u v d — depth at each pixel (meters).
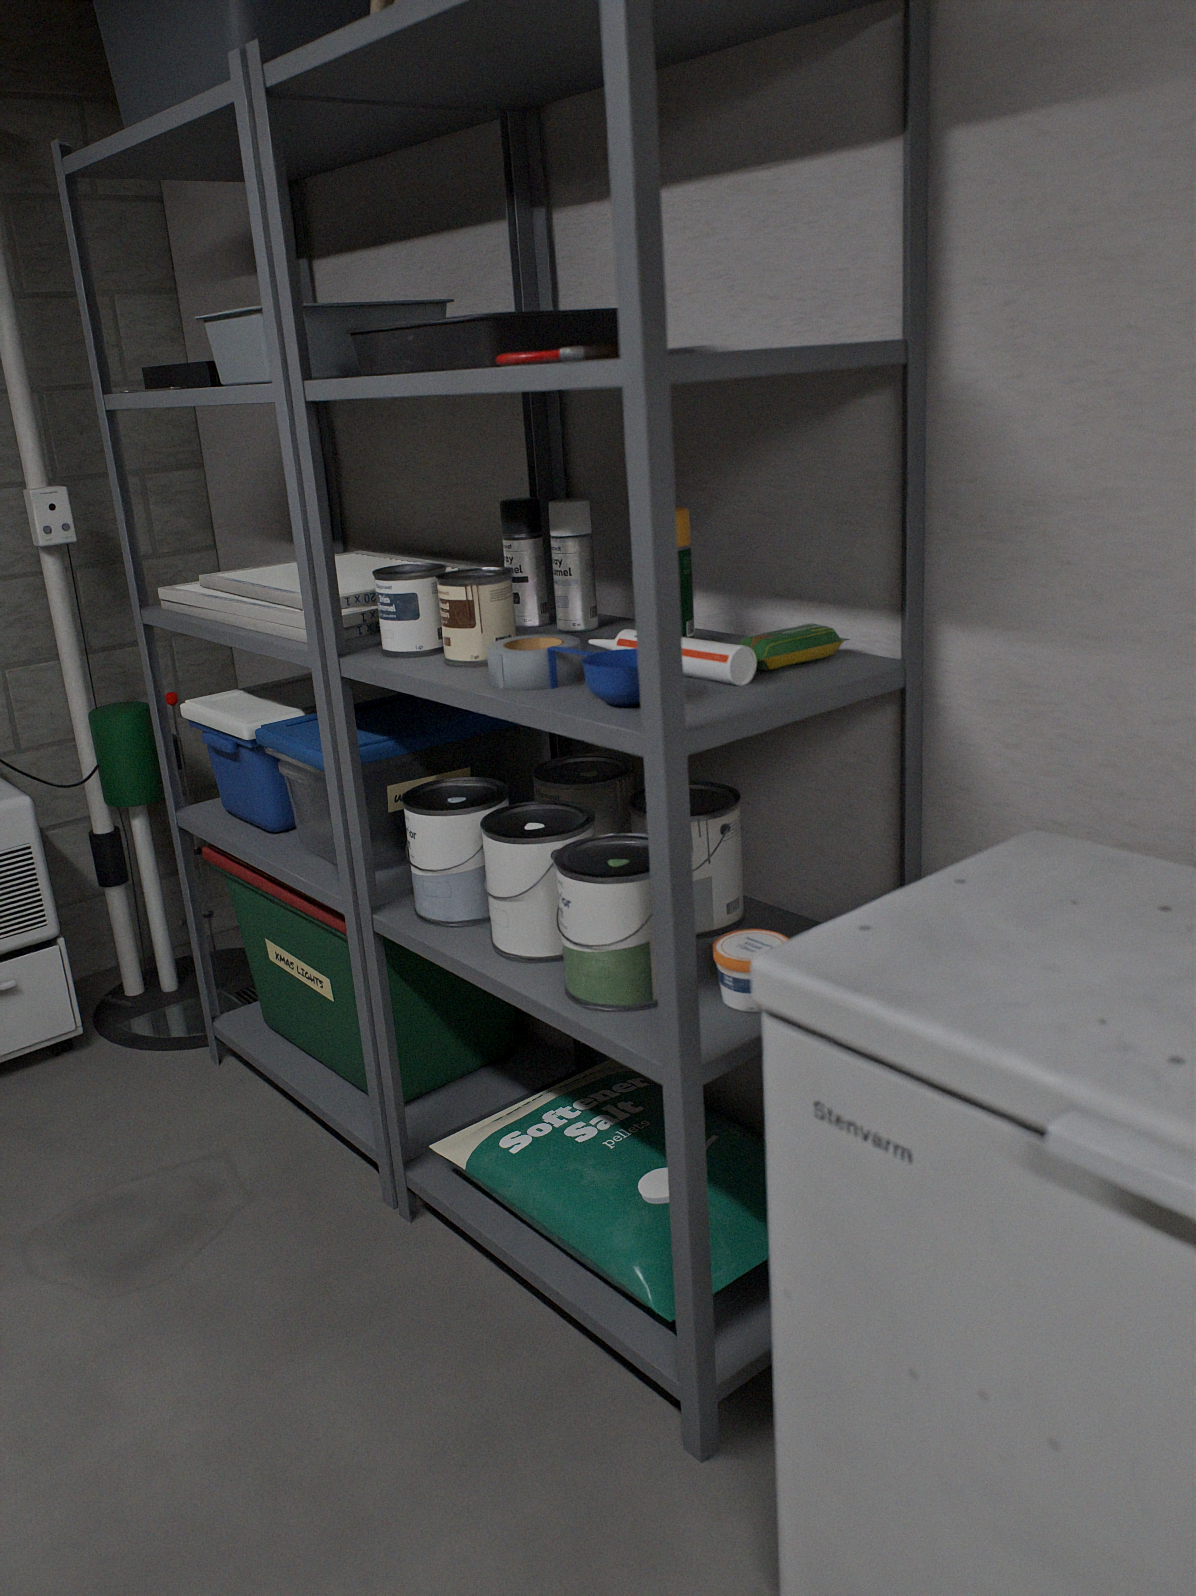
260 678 3.358
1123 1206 1.014
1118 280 1.426
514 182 2.067
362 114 1.988
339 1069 2.572
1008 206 1.501
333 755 2.090
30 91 2.896
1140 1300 1.023
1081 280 1.457
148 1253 2.277
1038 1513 1.164
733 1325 1.870
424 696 1.836
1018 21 1.440
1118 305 1.432
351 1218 2.334
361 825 2.121
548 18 1.509
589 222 2.031
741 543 1.951
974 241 1.544
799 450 1.823
